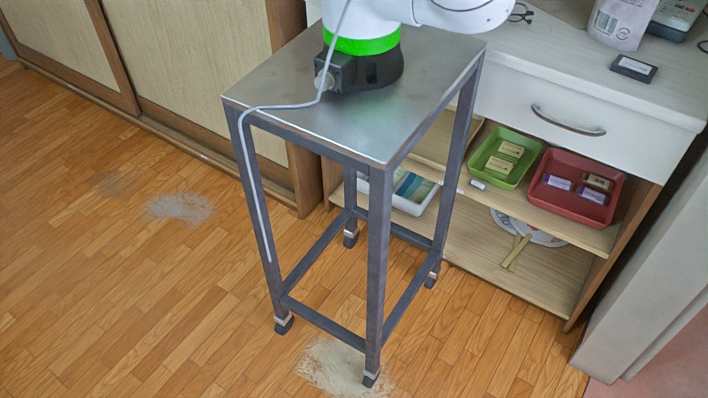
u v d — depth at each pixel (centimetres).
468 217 170.8
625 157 100.7
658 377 141.6
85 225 181.0
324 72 79.1
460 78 92.1
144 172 198.9
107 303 159.5
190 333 152.5
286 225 180.4
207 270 167.8
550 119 101.9
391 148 78.1
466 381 142.0
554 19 109.5
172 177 196.8
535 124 108.1
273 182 183.3
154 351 148.6
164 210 185.6
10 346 149.3
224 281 164.9
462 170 141.8
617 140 99.4
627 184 137.7
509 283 153.2
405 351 148.3
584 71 96.2
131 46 182.3
